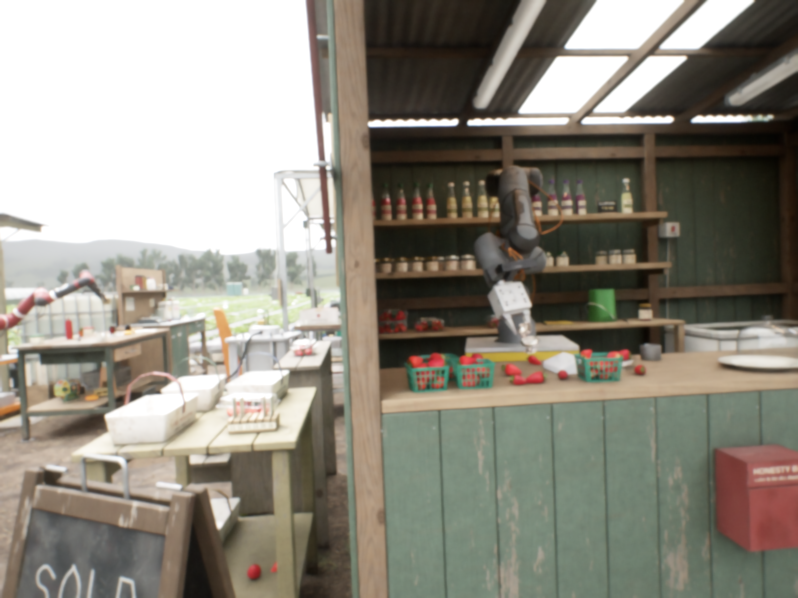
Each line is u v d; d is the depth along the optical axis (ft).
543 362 5.685
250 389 6.088
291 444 4.720
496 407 4.179
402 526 4.128
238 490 7.601
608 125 11.047
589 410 4.238
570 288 11.307
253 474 7.613
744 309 11.671
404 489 4.121
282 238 14.559
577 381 4.565
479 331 9.675
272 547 6.074
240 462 7.592
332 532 8.205
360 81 4.008
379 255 10.937
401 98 10.333
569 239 11.276
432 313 11.063
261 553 5.946
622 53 8.737
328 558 7.420
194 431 5.146
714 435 4.334
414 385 4.347
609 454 4.260
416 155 10.731
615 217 10.352
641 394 4.277
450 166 11.017
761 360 5.064
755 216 11.632
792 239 11.474
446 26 7.969
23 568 3.448
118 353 14.873
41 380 17.680
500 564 4.209
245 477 7.604
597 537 4.273
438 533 4.154
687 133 11.269
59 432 15.012
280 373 6.953
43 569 3.376
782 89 10.713
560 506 4.238
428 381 4.433
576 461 4.240
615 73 9.277
